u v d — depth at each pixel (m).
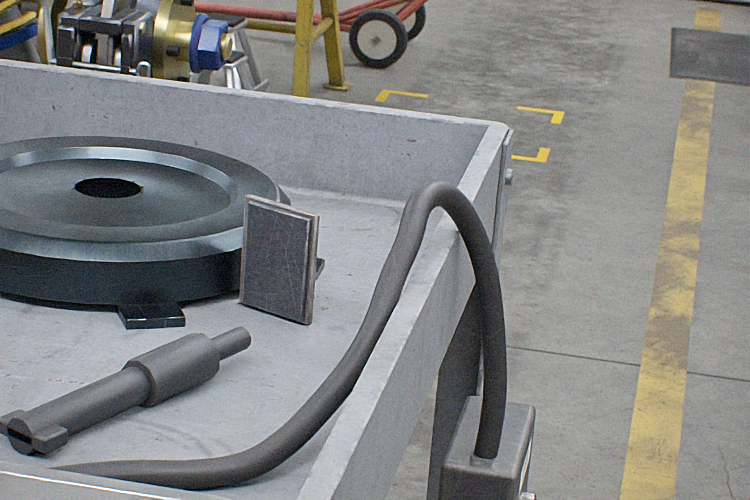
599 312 3.415
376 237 1.179
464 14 5.623
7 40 2.092
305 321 1.034
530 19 5.630
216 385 0.951
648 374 3.162
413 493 2.690
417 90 4.764
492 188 1.168
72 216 1.069
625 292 3.522
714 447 2.915
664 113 4.745
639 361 3.214
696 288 3.573
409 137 1.226
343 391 0.883
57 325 1.008
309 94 4.647
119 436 0.888
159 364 0.915
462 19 5.558
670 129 4.609
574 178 4.169
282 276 1.032
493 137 1.189
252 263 1.041
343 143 1.235
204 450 0.882
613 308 3.440
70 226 1.040
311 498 0.713
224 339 0.958
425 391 0.968
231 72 4.039
